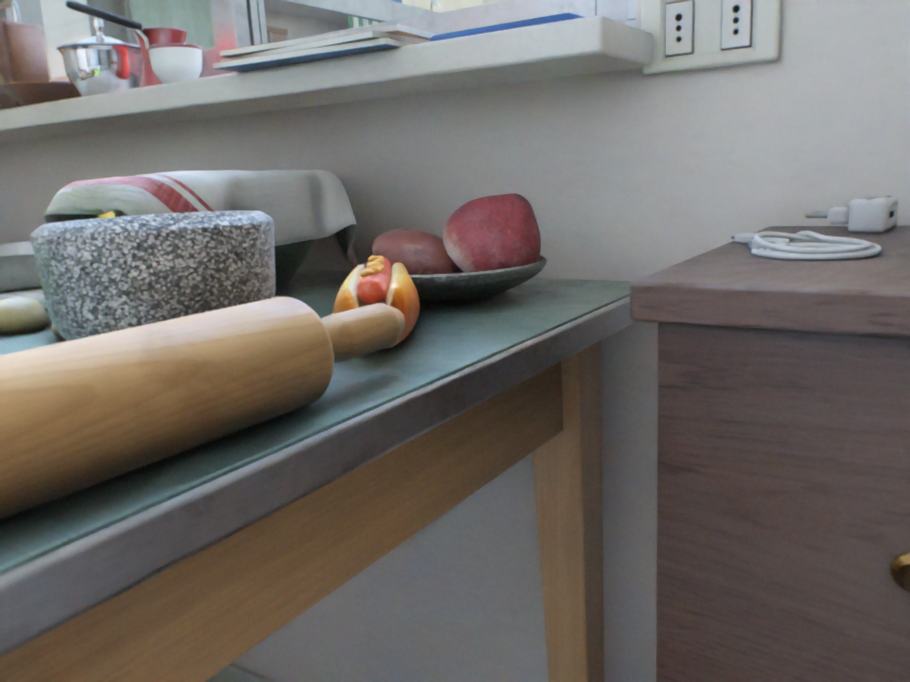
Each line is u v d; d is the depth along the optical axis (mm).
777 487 410
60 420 270
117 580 272
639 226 787
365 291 482
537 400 673
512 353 505
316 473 355
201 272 403
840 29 659
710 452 426
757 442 411
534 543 936
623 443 846
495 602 986
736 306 390
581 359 704
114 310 395
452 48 711
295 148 1012
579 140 803
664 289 409
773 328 384
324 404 396
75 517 275
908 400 368
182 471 314
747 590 430
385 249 709
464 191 889
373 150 946
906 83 642
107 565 269
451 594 1023
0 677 300
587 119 794
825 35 666
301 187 748
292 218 741
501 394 618
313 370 368
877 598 394
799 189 701
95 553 264
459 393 453
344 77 782
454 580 1016
